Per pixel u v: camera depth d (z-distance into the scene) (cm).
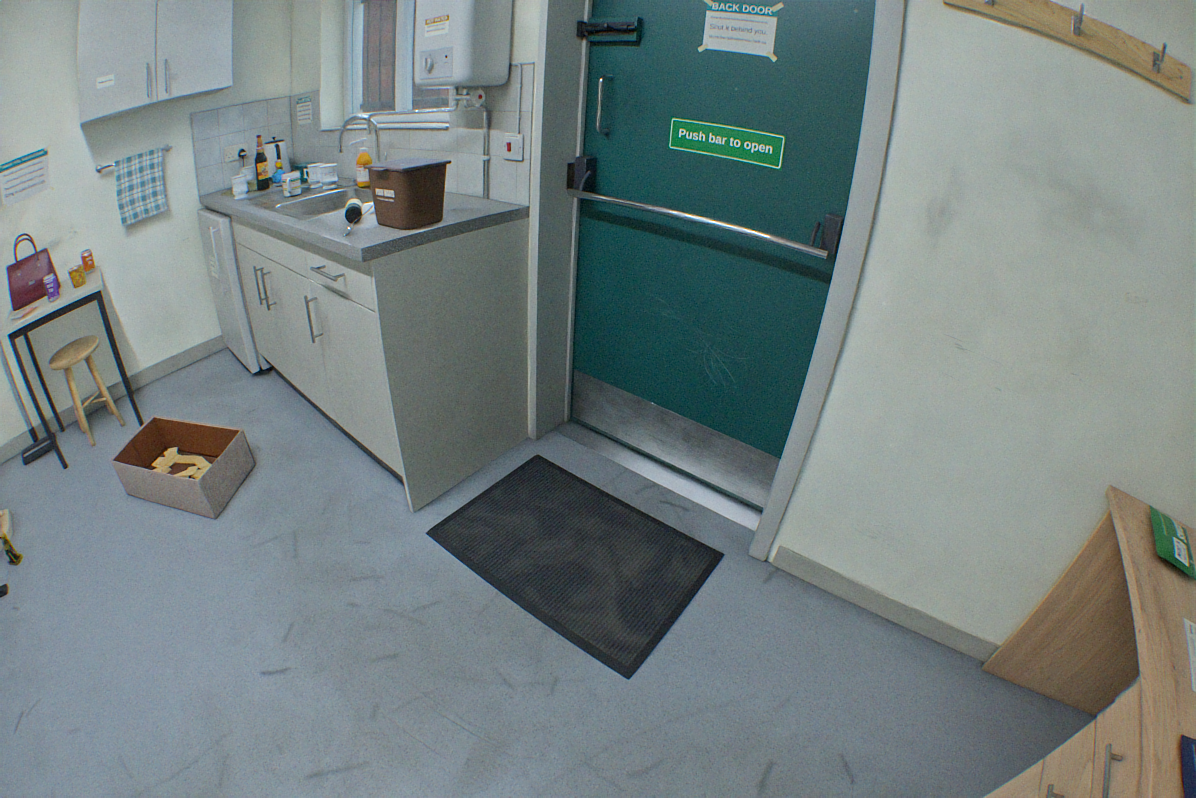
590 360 199.0
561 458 198.2
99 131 147.7
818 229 122.1
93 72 116.9
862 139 94.0
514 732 106.9
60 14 97.3
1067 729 88.5
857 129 110.0
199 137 196.3
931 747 97.1
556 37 132.9
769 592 147.4
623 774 99.0
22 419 152.7
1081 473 86.2
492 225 151.0
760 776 97.5
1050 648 97.7
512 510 172.0
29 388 130.3
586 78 148.7
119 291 189.5
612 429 206.4
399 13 175.6
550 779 97.0
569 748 104.4
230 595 126.3
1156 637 43.9
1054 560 96.0
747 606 143.0
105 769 65.7
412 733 102.9
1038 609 98.5
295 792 82.5
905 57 80.8
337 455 188.5
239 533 147.7
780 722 110.0
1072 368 81.9
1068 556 92.9
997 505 104.1
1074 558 89.3
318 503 165.6
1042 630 98.7
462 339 159.0
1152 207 56.8
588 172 158.7
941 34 73.4
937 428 109.3
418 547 154.9
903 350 108.5
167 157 186.3
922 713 106.6
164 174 188.8
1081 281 74.7
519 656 125.8
